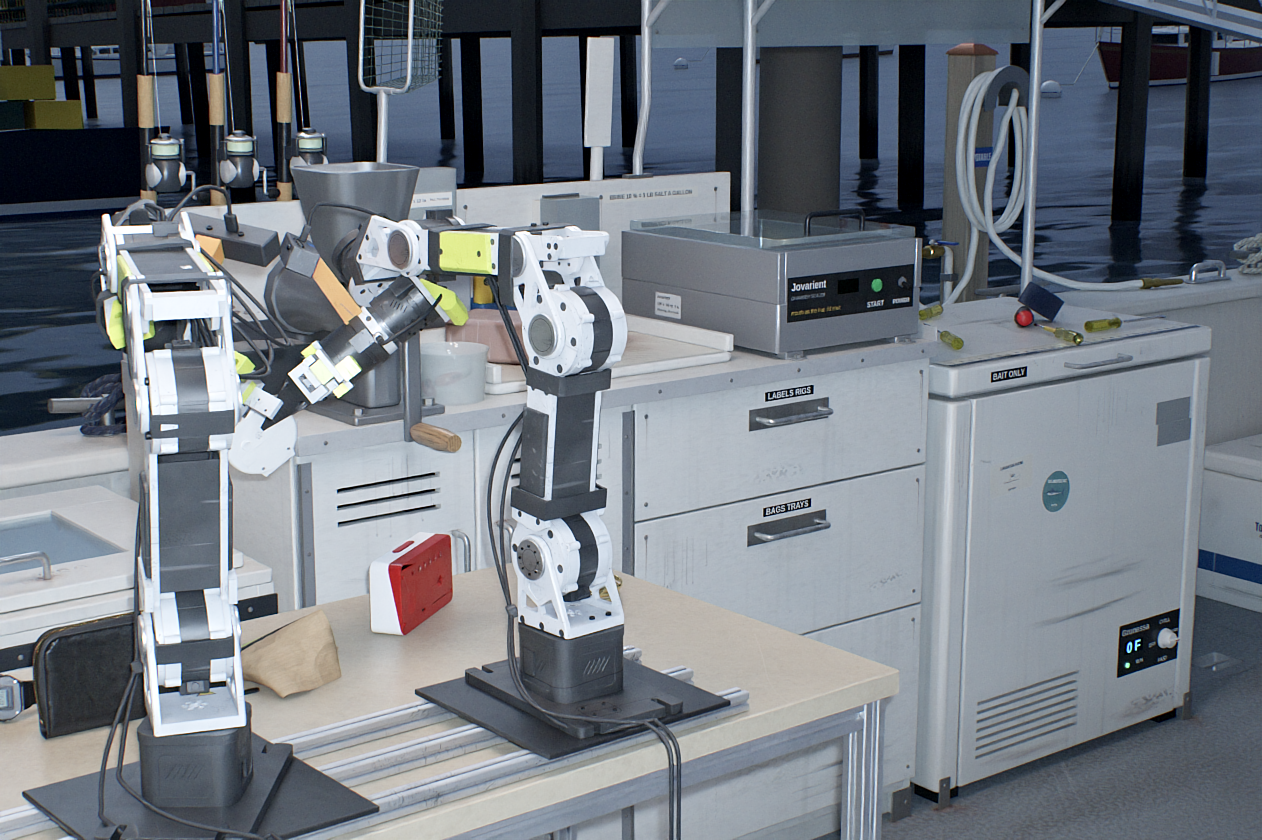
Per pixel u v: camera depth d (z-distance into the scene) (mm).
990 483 3541
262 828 1616
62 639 1869
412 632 2210
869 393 3303
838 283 3233
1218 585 4866
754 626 2232
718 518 3130
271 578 2629
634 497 3009
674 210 3666
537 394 1857
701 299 3308
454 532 2798
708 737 1915
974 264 4992
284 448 2044
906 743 3514
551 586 1871
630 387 2952
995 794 3672
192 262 1655
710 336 3193
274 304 2854
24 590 2451
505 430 2834
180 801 1634
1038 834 3494
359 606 2306
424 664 2101
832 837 3480
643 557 3043
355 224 2676
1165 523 3904
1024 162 4980
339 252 2077
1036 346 3663
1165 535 3911
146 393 1524
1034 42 4200
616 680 1911
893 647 3449
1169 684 4007
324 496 2660
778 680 2052
